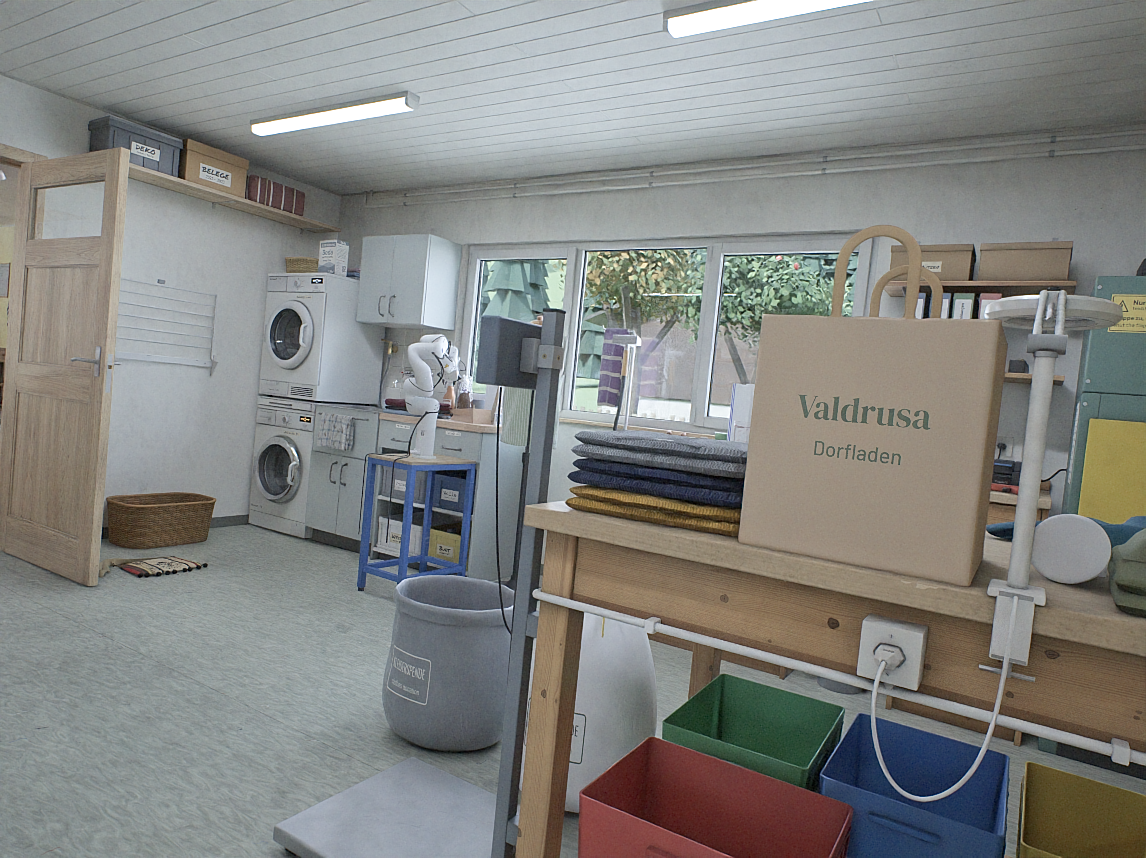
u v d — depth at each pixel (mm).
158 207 4492
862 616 1031
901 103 3113
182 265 4651
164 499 4674
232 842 1717
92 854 1629
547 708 1292
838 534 1038
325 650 2973
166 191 4522
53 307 3699
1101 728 887
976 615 923
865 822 1386
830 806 1344
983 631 954
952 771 1657
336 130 4156
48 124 3966
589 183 4455
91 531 3454
